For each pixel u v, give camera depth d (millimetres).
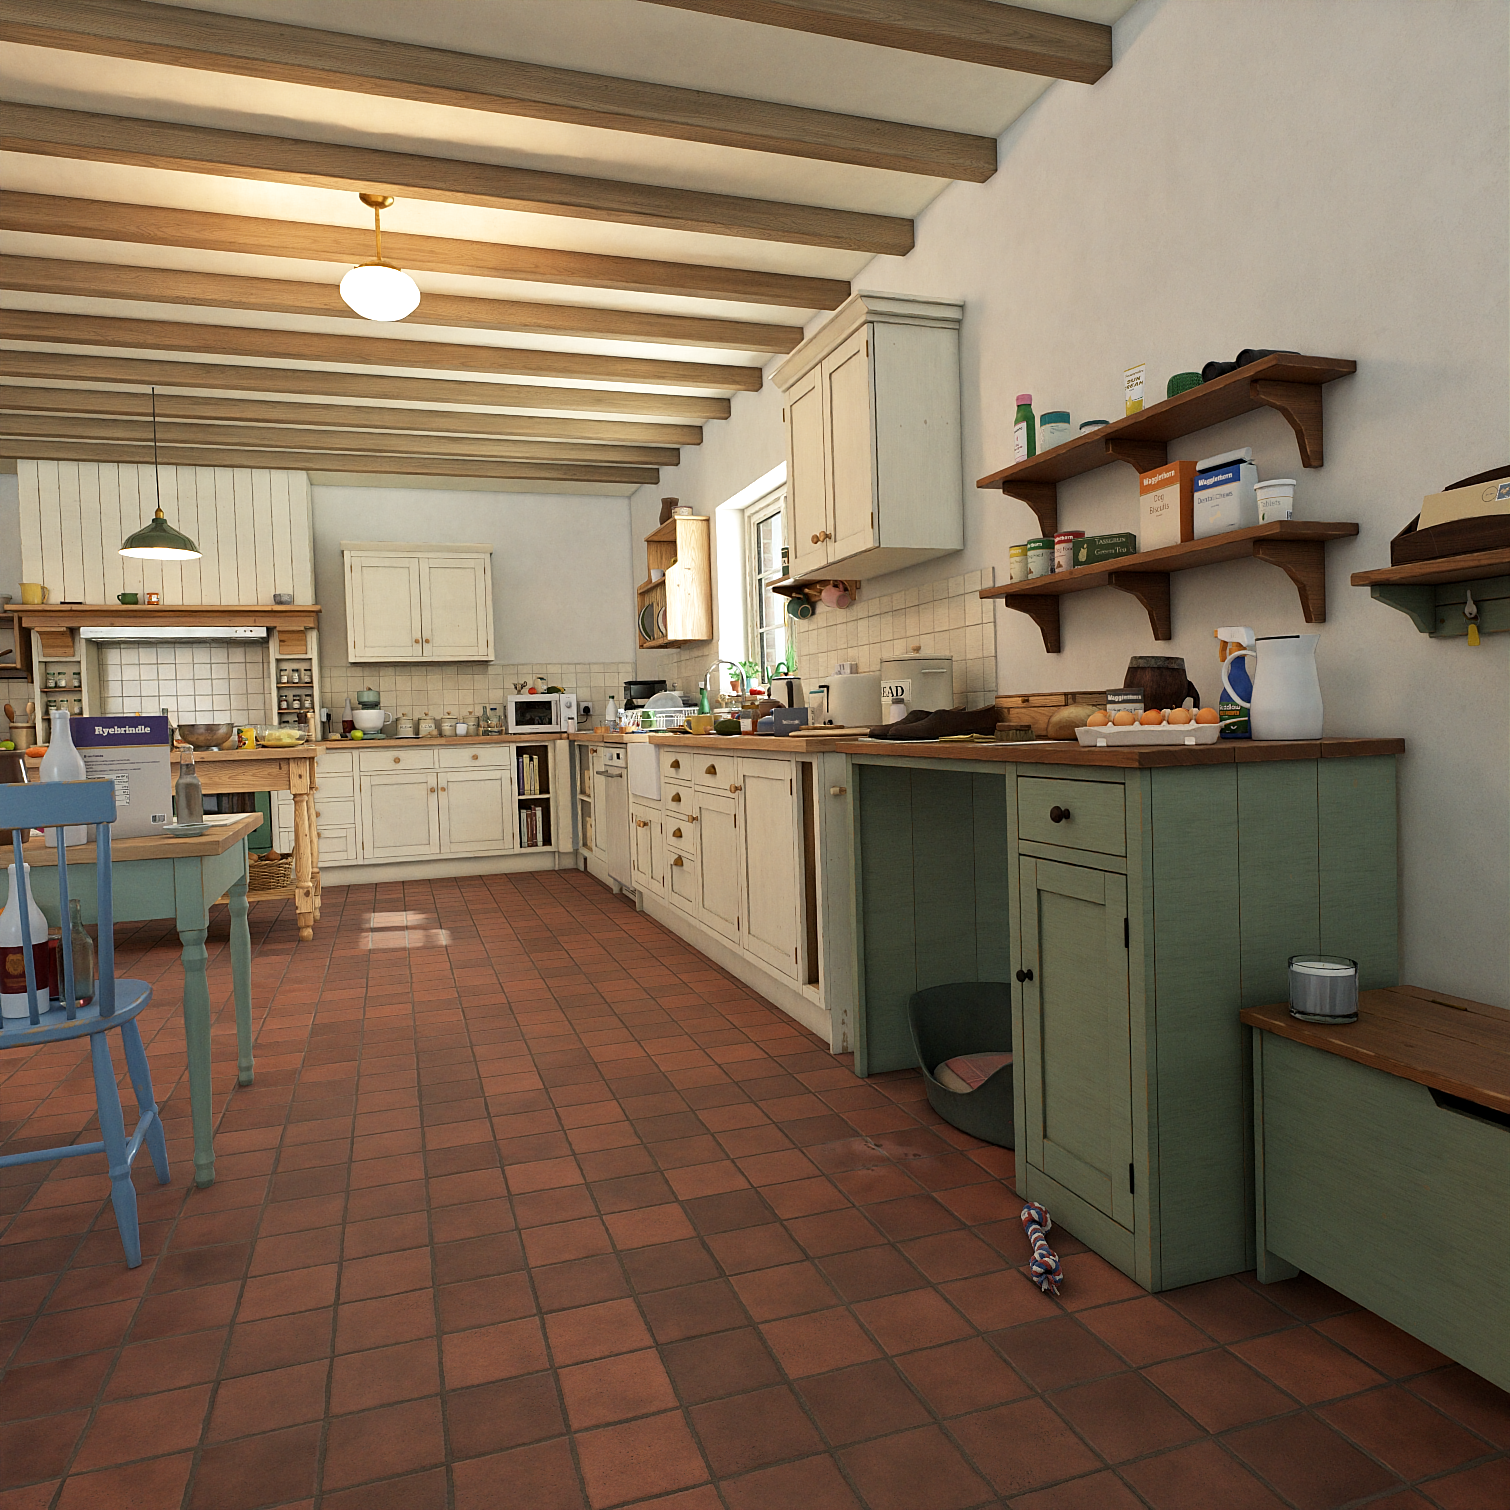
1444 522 1733
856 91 2868
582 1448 1454
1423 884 1924
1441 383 1853
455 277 3972
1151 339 2540
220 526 6664
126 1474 1431
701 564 6018
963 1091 2574
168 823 2464
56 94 2769
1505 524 1609
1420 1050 1570
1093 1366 1599
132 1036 2288
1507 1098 1378
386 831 6885
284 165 3002
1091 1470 1381
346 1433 1501
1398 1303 1567
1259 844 1846
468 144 3069
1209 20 2326
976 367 3285
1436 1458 1383
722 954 4241
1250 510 2156
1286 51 2136
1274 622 2223
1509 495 1639
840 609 4319
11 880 2023
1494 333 1762
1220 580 2361
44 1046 3448
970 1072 2671
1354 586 1840
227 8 2462
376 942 4967
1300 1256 1737
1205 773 1807
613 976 4154
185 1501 1377
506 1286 1881
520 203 3231
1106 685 2751
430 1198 2243
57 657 6521
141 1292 1900
